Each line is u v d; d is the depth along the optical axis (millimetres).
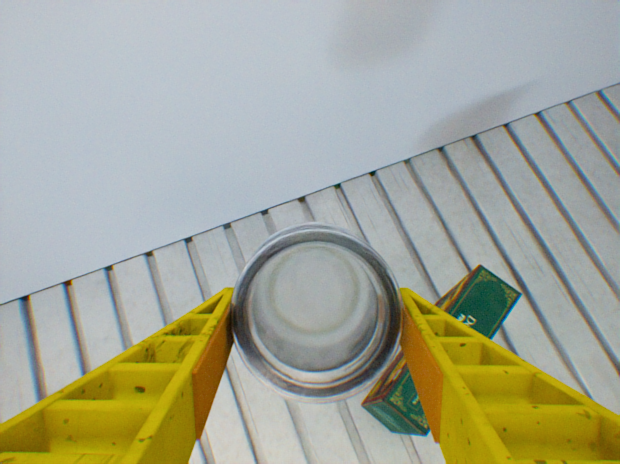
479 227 520
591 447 81
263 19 287
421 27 351
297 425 456
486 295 359
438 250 510
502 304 356
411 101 440
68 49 254
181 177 407
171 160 380
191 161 391
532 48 438
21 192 344
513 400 96
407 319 128
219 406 451
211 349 111
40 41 244
